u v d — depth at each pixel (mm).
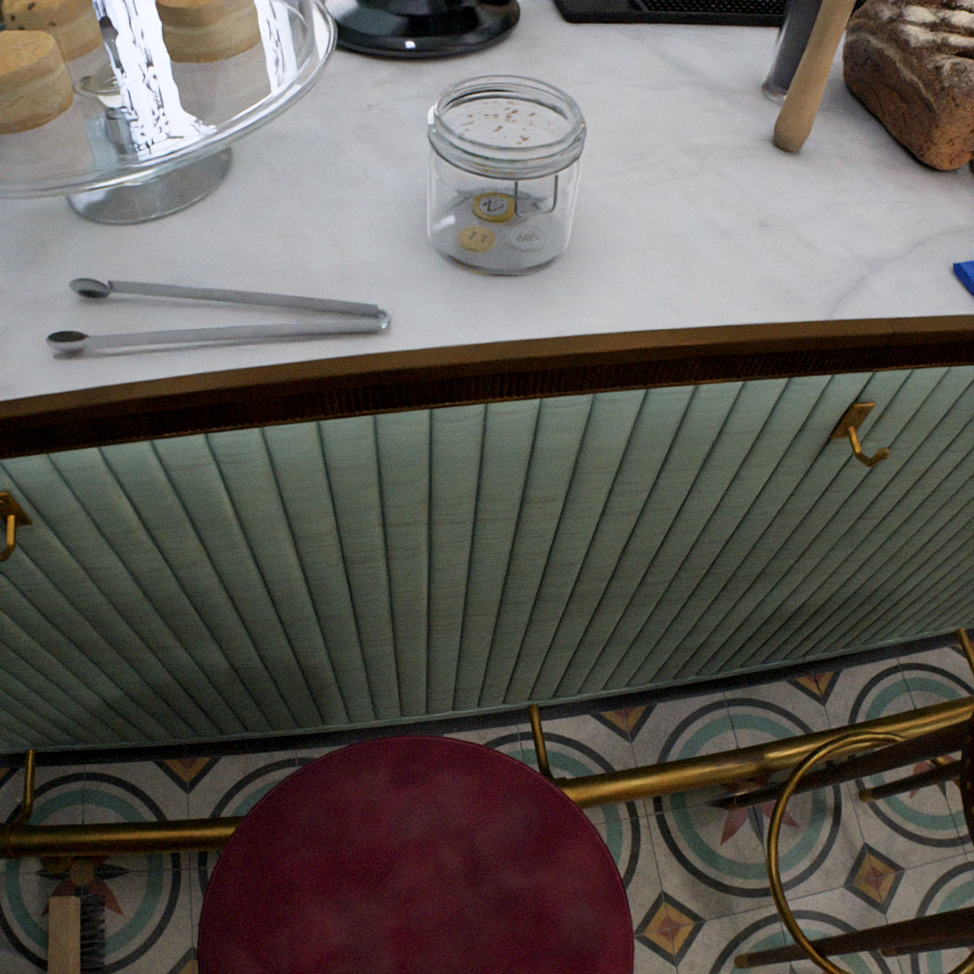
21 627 818
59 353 446
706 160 532
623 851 1239
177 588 773
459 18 608
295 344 441
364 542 727
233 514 667
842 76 610
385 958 523
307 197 514
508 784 594
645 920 1176
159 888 1226
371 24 609
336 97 584
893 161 539
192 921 1197
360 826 574
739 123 561
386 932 533
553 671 1126
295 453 596
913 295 457
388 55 608
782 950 991
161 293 461
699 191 511
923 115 508
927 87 494
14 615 787
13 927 1184
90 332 454
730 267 469
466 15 610
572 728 1358
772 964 1120
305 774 614
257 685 1039
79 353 445
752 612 1035
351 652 967
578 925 529
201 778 1328
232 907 547
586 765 1322
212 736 1234
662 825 1259
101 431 444
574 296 456
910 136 530
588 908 536
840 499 767
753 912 1168
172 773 1333
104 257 491
